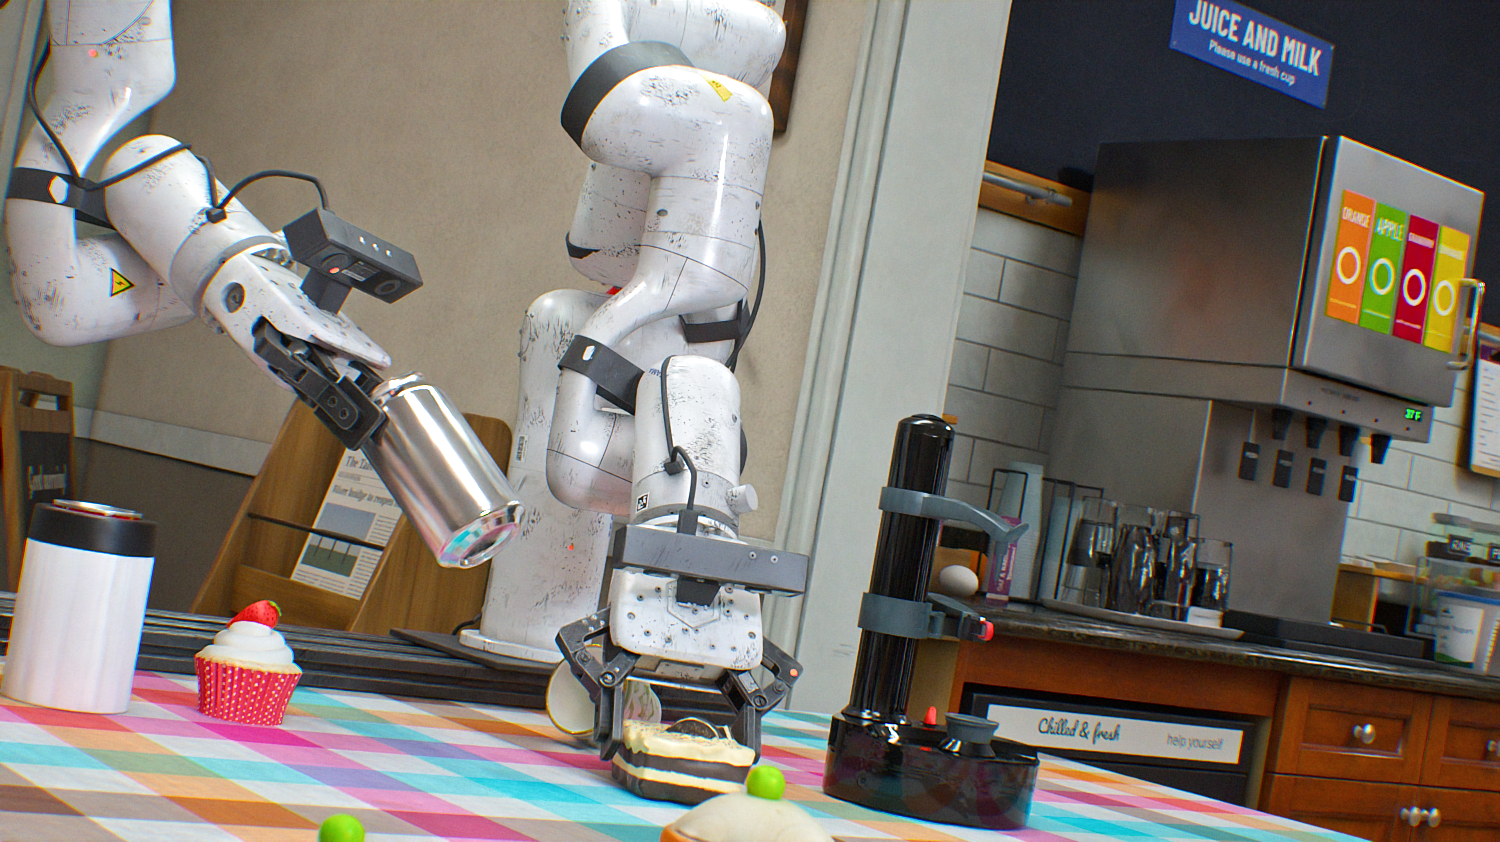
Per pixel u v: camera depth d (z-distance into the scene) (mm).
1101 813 1719
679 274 1595
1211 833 1706
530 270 3201
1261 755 3319
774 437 2690
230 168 4109
